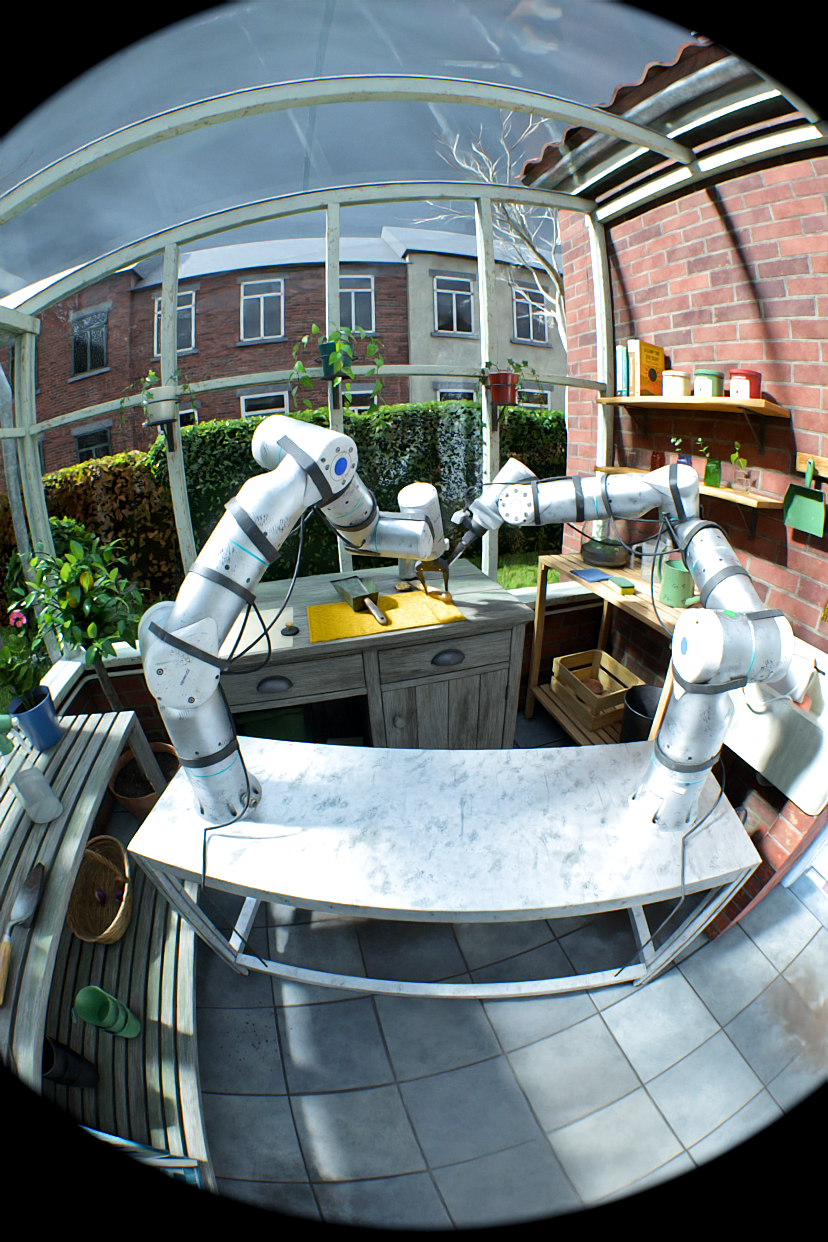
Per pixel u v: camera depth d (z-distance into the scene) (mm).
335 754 910
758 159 500
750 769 1186
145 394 1016
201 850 628
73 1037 366
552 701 1922
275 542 602
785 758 695
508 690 1309
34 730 683
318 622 1168
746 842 559
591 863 606
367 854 658
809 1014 410
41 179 329
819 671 869
